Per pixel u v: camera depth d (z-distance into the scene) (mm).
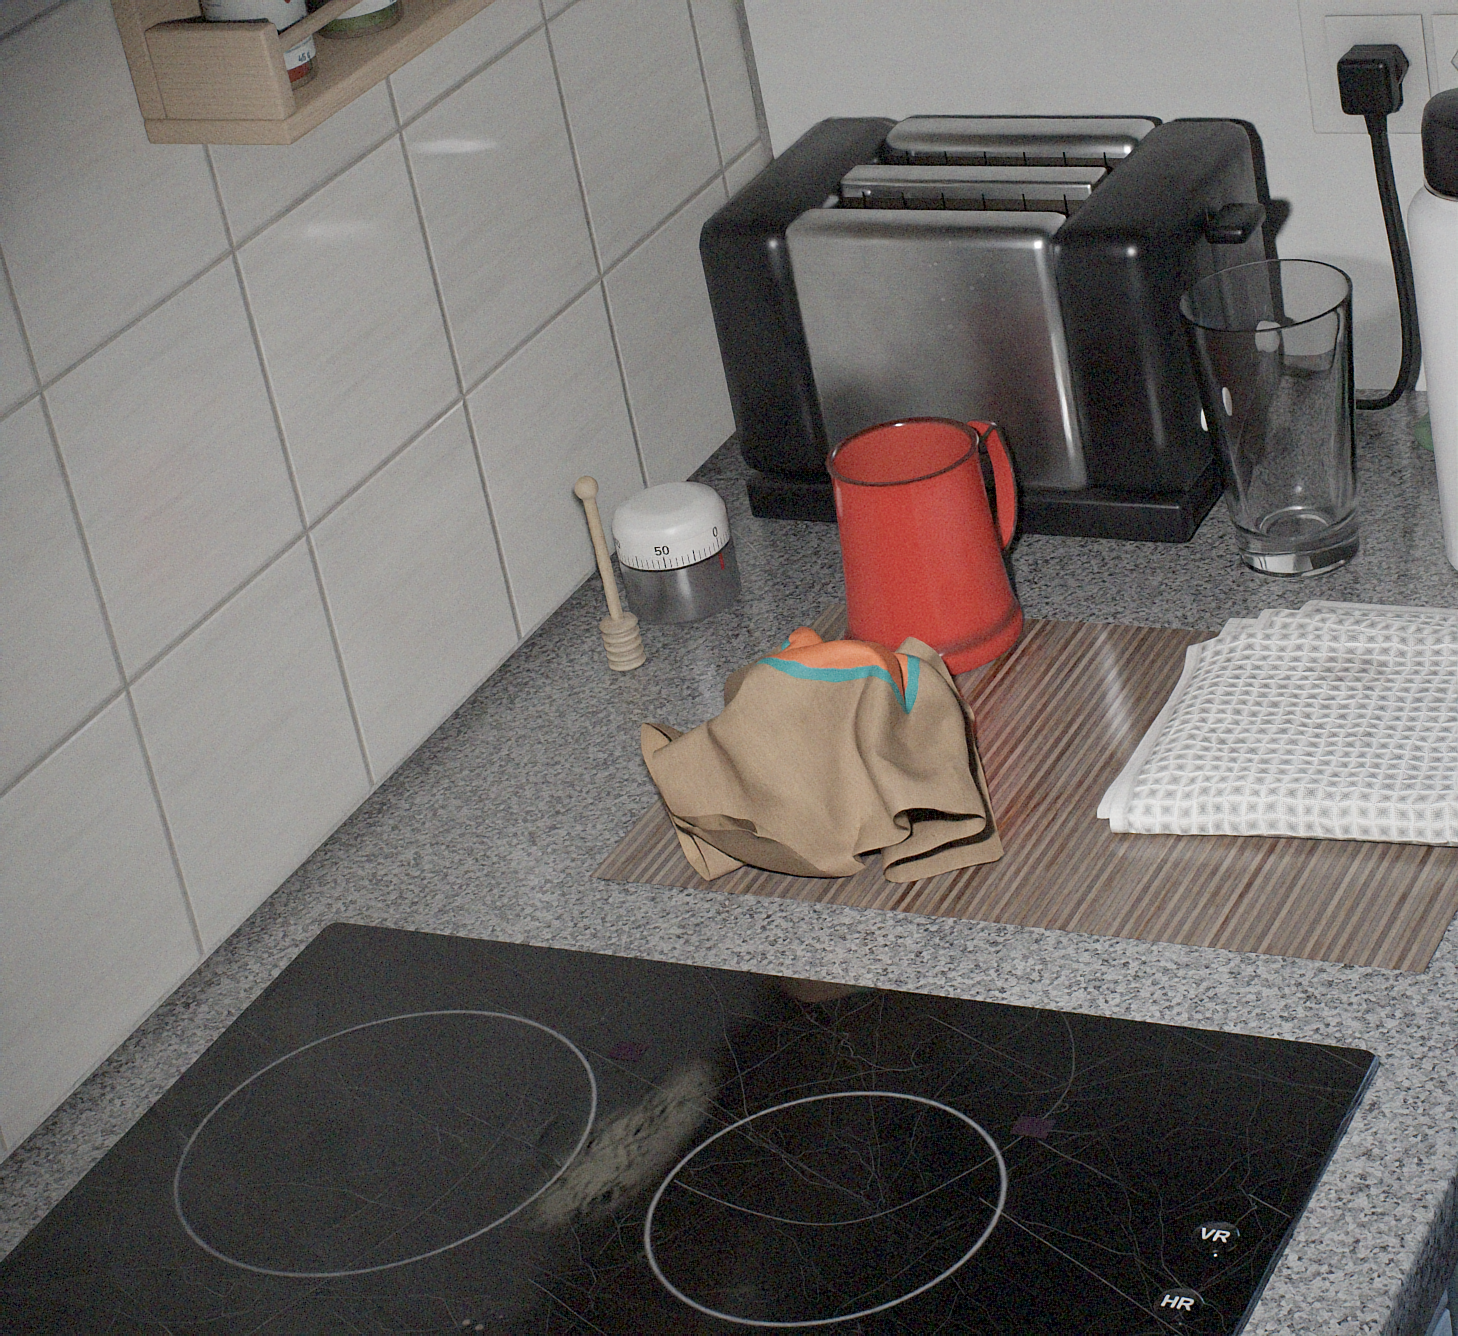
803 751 1680
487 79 1902
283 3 1634
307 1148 1554
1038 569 1930
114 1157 1574
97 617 1634
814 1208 1455
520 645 1961
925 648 1748
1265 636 1769
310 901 1749
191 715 1697
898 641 1834
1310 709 1705
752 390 1992
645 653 1921
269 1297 1465
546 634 1961
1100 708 1783
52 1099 1619
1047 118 2079
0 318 1569
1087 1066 1509
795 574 1974
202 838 1708
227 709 1721
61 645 1612
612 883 1715
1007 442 1934
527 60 1937
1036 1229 1418
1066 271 1871
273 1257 1489
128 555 1652
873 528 1816
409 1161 1533
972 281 1898
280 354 1749
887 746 1662
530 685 1910
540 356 1958
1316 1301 1359
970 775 1658
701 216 2110
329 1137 1559
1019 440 1930
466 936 1695
